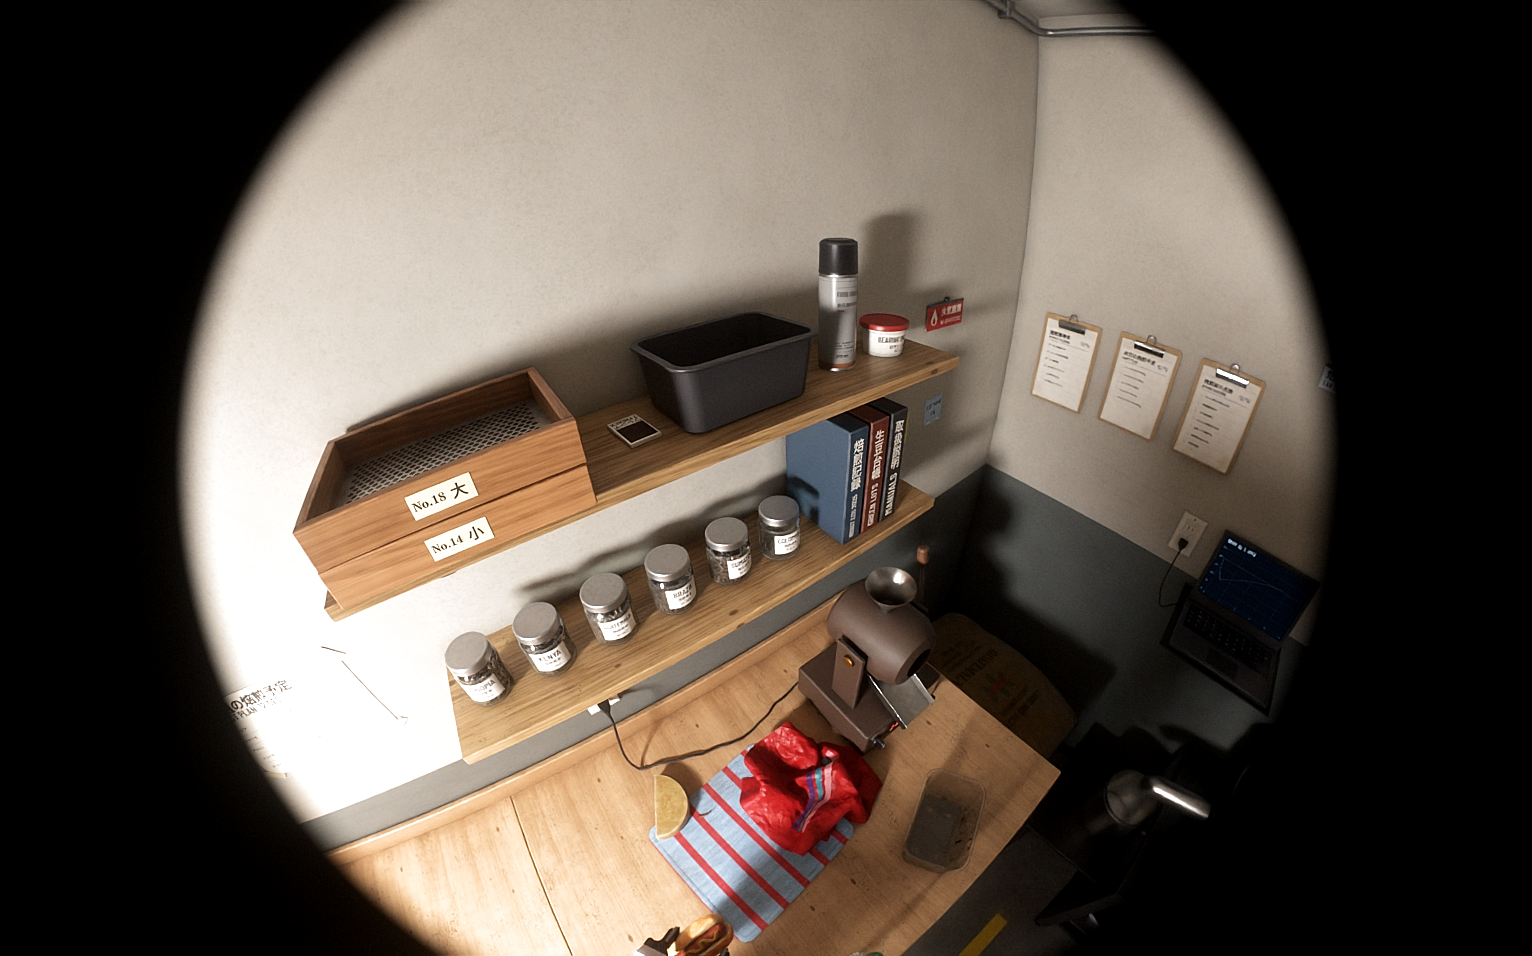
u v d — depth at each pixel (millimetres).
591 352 582
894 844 725
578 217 496
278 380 357
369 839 620
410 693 599
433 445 449
